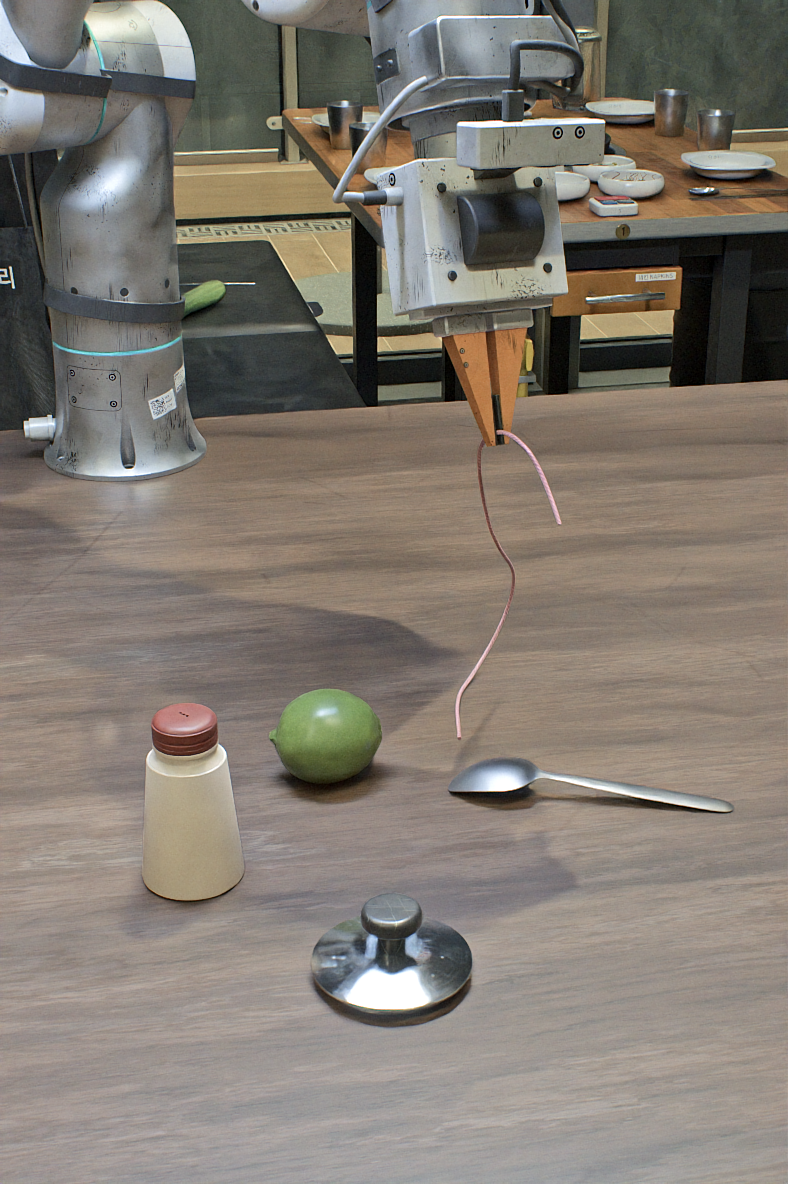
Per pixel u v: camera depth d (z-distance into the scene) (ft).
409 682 4.226
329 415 6.035
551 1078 2.925
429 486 5.417
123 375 5.379
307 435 5.848
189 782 3.306
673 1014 3.077
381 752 3.918
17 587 4.734
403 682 4.226
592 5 13.057
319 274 17.712
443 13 3.413
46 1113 2.850
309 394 9.621
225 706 4.116
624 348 14.679
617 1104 2.867
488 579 4.777
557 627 4.502
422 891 3.423
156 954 3.239
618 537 5.044
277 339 10.581
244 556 4.924
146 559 4.906
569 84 3.511
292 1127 2.819
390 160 10.880
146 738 3.978
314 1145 2.781
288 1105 2.866
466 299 3.513
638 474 5.508
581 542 5.011
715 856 3.533
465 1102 2.872
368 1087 2.905
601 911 3.361
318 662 4.323
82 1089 2.902
